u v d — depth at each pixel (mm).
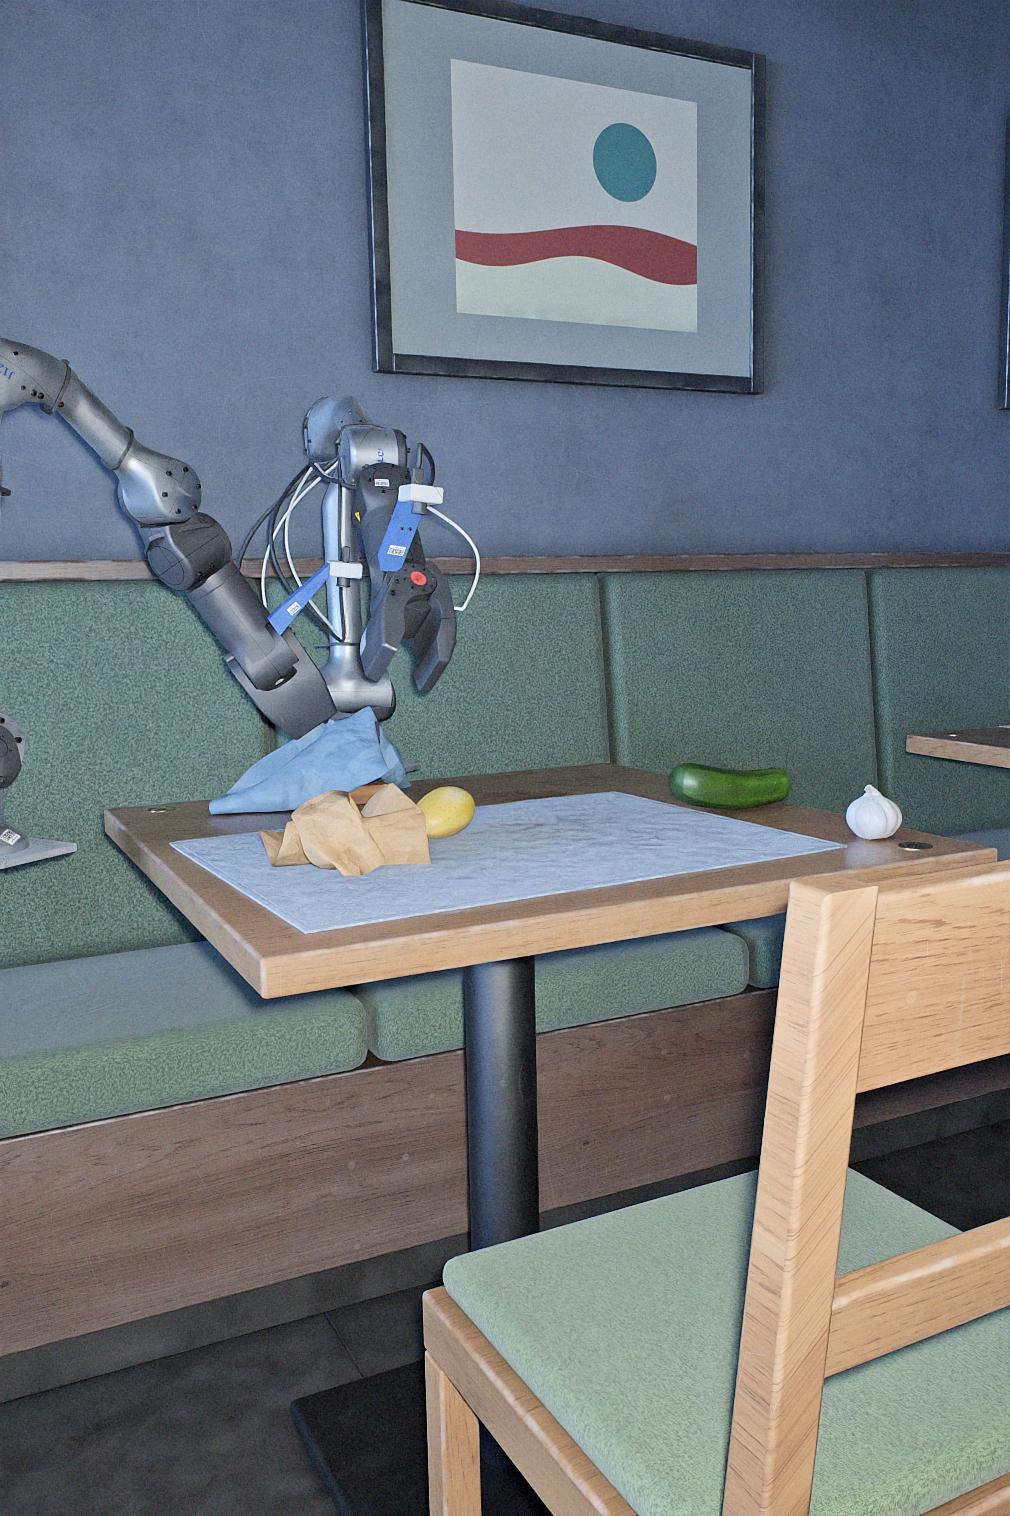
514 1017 1308
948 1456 757
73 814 1839
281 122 1983
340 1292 1739
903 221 2550
